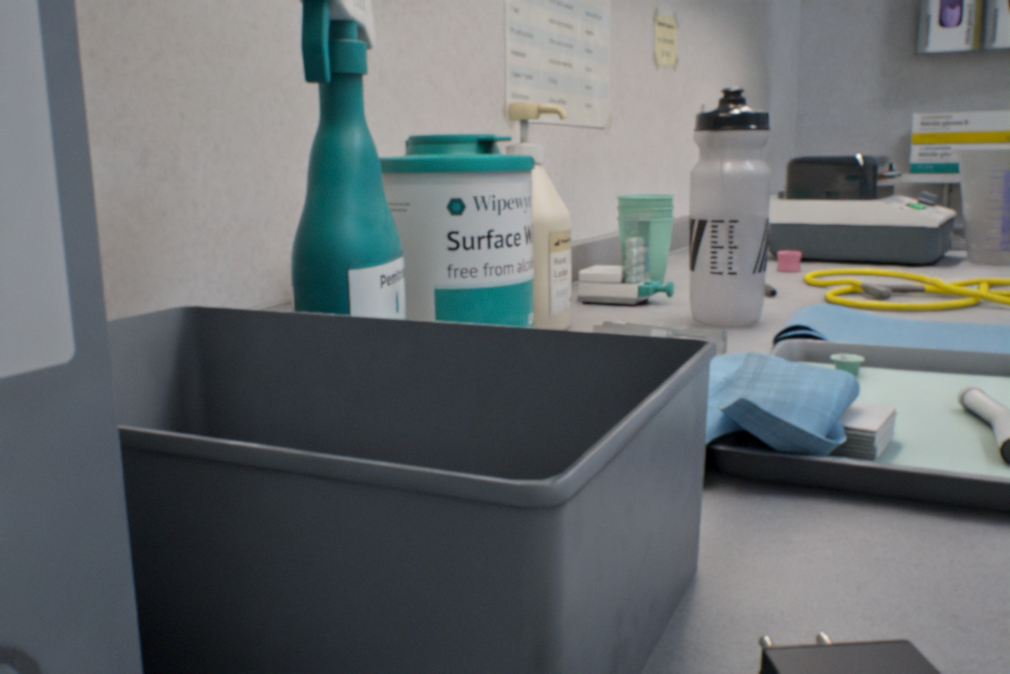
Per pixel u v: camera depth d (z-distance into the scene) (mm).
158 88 590
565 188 1146
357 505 216
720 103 828
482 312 668
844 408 470
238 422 442
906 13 2185
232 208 654
